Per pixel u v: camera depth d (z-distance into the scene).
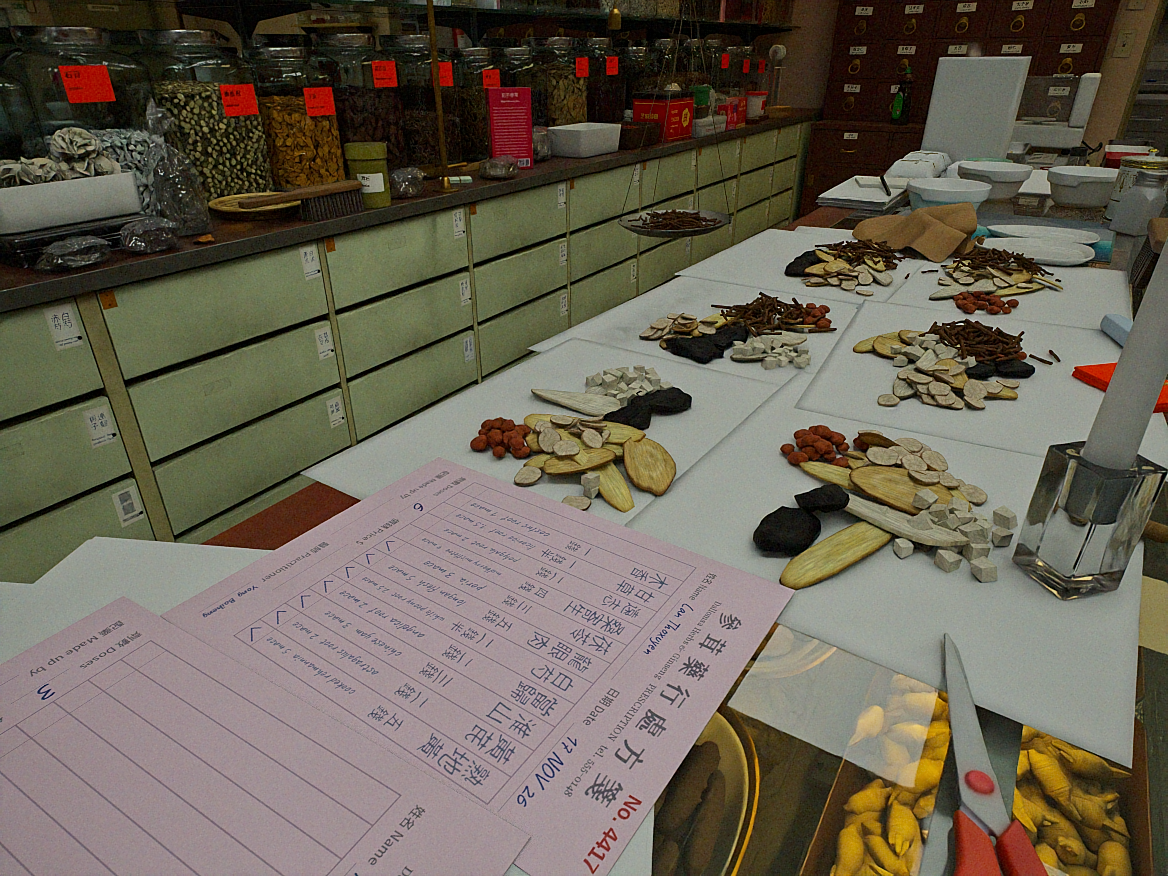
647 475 0.530
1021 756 0.482
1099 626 0.404
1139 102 5.213
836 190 1.525
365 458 0.571
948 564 0.440
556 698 0.353
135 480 1.411
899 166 1.759
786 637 0.649
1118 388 0.382
